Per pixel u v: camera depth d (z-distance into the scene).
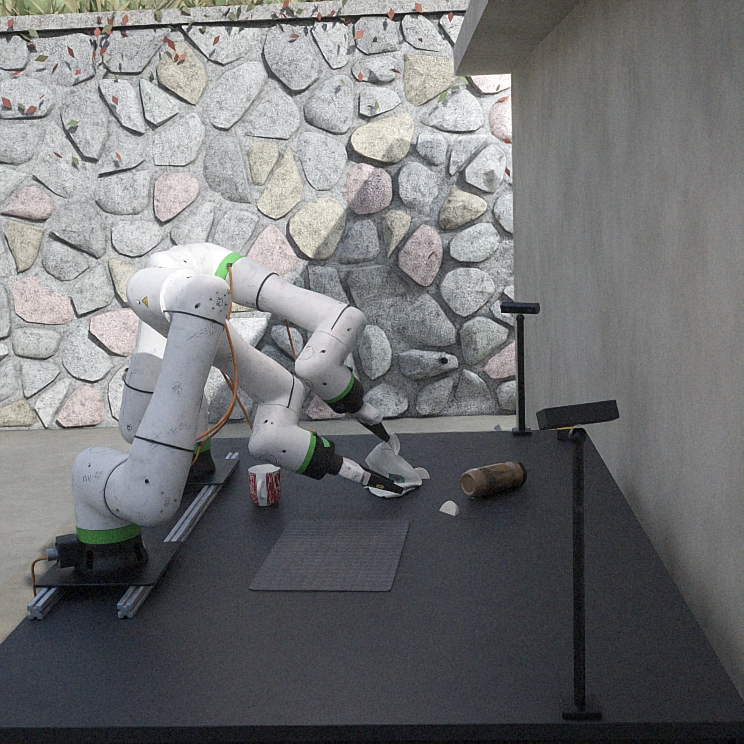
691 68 2.417
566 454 3.126
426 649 1.881
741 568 2.166
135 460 2.072
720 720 1.601
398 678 1.777
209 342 2.112
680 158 2.542
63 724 1.670
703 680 1.727
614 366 3.476
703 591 2.466
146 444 2.069
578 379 4.257
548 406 5.259
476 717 1.639
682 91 2.503
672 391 2.700
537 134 5.333
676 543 2.712
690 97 2.434
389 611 2.052
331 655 1.873
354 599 2.117
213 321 2.108
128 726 1.656
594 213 3.757
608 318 3.555
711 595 2.399
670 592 2.088
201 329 2.100
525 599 2.082
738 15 2.065
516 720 1.626
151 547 2.361
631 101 3.075
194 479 2.890
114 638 1.980
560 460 3.065
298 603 2.108
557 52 4.536
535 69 5.325
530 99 5.584
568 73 4.249
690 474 2.548
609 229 3.483
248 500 2.803
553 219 4.842
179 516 2.691
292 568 2.292
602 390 3.716
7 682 1.820
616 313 3.411
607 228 3.518
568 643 1.882
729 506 2.236
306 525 2.573
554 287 4.886
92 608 2.125
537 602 2.066
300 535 2.502
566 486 2.812
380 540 2.445
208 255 2.740
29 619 2.084
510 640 1.903
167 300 2.160
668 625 1.939
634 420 3.185
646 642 1.873
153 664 1.866
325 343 2.610
